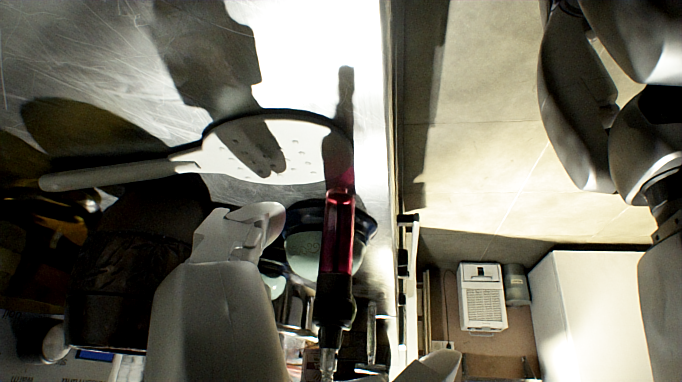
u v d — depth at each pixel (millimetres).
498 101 1424
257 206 217
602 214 2185
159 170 237
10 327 310
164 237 253
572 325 2338
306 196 279
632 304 2348
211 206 305
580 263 2498
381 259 396
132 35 158
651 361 403
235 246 169
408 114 1520
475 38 1185
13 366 312
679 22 342
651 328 397
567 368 2351
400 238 2044
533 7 1081
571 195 2013
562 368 2423
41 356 314
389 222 311
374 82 173
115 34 158
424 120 1546
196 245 170
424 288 3074
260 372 109
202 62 169
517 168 1816
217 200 294
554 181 1900
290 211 297
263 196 283
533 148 1668
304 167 233
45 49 168
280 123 196
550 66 637
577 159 566
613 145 472
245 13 146
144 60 170
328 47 158
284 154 221
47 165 262
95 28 156
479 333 3020
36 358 314
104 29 157
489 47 1211
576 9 667
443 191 2060
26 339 314
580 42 643
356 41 154
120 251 239
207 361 106
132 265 237
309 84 177
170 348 110
